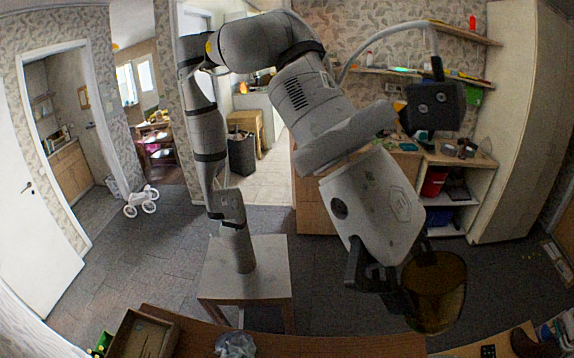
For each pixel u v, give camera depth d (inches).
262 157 128.68
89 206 93.65
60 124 91.03
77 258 56.49
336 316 50.09
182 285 58.68
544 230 57.23
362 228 7.20
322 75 8.01
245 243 27.22
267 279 29.00
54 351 12.65
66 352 17.74
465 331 38.09
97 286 53.30
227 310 52.52
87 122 88.88
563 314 19.25
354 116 6.20
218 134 20.46
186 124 73.02
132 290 54.78
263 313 42.79
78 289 50.17
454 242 65.24
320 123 7.73
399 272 59.29
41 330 16.68
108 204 95.02
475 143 61.38
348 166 7.59
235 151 104.45
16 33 19.94
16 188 32.23
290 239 74.82
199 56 16.67
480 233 57.09
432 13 44.47
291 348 17.37
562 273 35.89
